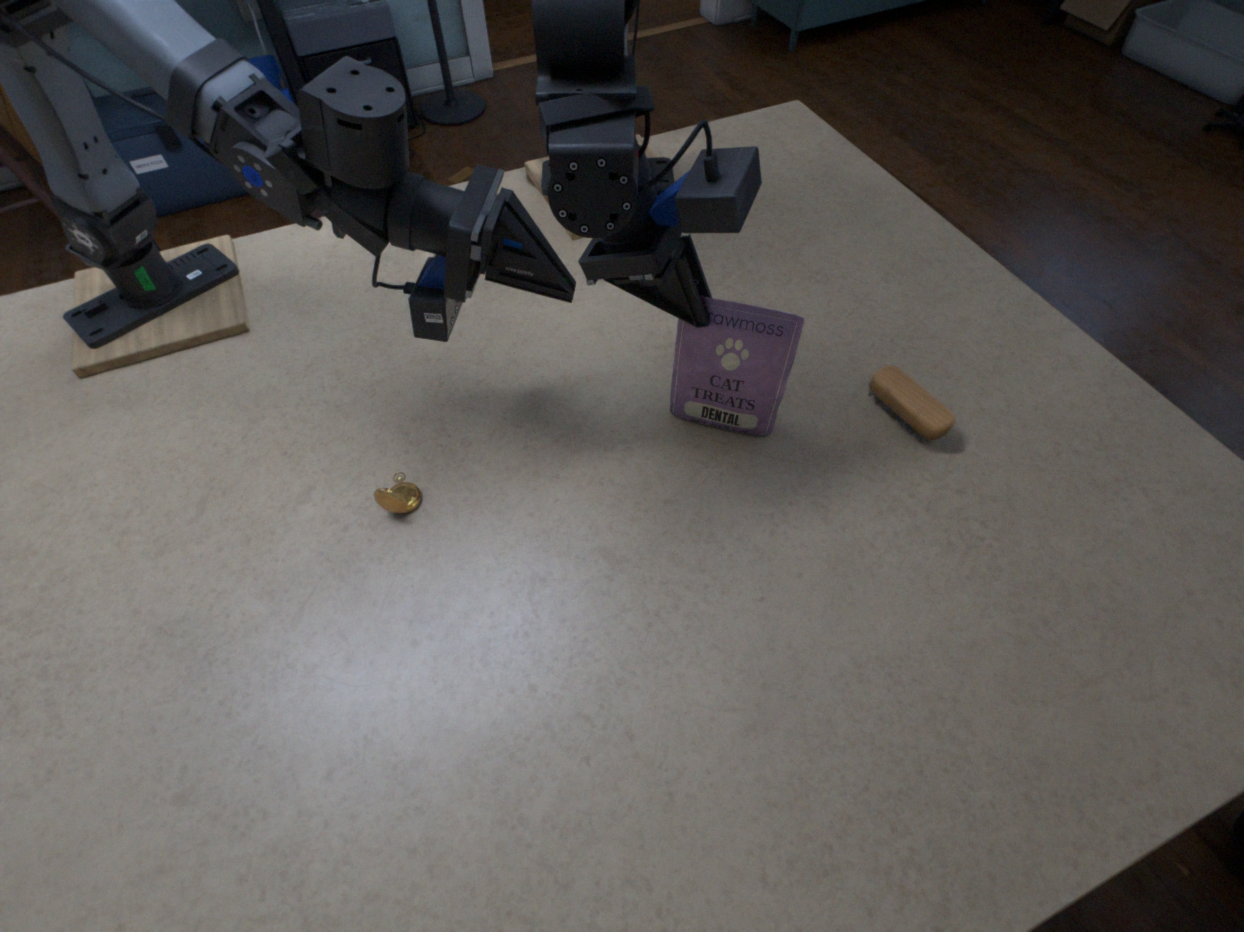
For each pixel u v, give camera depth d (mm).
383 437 713
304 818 502
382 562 627
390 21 2219
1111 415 725
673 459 694
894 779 516
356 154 488
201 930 463
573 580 615
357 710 548
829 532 642
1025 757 524
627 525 648
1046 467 685
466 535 643
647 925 463
